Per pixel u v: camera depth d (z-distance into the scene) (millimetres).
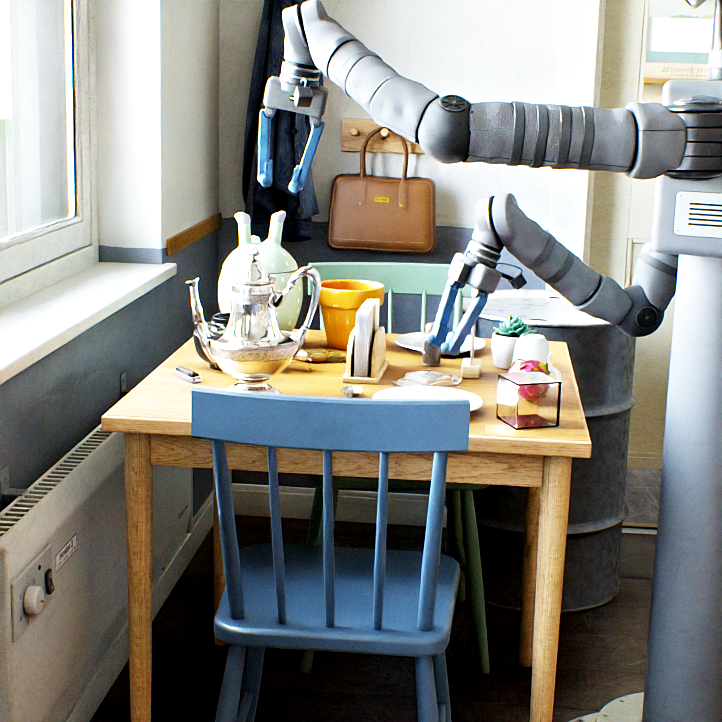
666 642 2328
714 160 1933
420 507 3863
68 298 2650
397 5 3581
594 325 3127
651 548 3748
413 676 2916
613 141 1919
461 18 3572
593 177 3670
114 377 2775
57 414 2414
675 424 2260
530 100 3599
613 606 3332
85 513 2291
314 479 2843
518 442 2105
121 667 2899
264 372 2255
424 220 3578
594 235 3735
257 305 2249
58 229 2858
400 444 1881
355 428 1874
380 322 3771
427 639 2032
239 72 3662
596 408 3188
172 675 2888
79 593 2276
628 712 2481
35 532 2060
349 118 3653
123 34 3025
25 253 2652
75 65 2939
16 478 2216
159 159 3078
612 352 3182
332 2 3597
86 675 2369
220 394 1899
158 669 2914
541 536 2173
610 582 3359
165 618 3182
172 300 3254
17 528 2004
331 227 3611
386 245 3591
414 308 3753
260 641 2046
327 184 3703
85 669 2347
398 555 2373
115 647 2842
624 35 3613
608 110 1945
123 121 3067
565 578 3263
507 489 3230
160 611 3221
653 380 3818
